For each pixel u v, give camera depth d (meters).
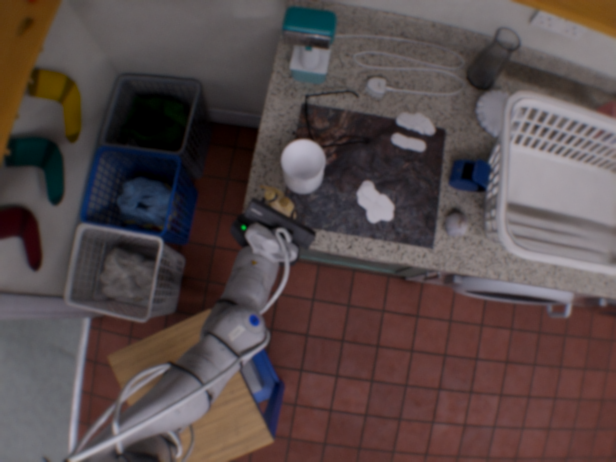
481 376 1.905
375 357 1.910
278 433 1.855
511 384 1.901
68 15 1.199
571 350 1.927
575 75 1.123
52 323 1.895
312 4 1.091
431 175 1.095
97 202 1.720
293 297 1.940
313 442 1.852
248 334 0.616
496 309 1.949
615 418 1.878
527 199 1.092
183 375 0.525
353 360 1.907
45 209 1.339
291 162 1.007
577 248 1.077
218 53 1.445
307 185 1.028
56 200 1.286
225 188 2.001
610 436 1.864
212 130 2.031
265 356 1.769
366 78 1.130
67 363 1.871
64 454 1.805
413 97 1.125
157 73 1.643
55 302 1.454
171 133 1.677
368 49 1.143
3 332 1.879
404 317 1.937
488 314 1.946
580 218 1.089
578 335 1.938
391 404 1.882
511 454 1.853
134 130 1.648
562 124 1.128
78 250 1.557
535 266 1.069
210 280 1.942
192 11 1.207
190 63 1.537
